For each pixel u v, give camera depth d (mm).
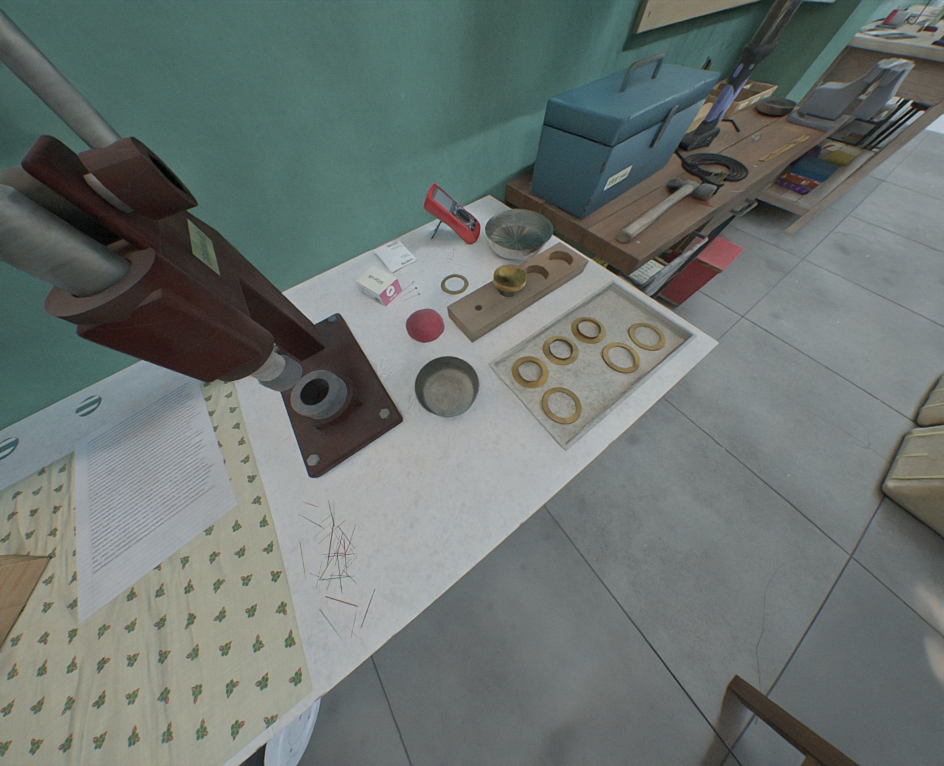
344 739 726
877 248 1537
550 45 438
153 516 303
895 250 1517
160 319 129
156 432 359
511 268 387
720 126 693
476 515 280
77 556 286
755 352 1246
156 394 392
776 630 762
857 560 825
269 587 261
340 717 749
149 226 141
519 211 500
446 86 397
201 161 307
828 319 1307
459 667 786
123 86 240
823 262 1510
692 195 535
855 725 649
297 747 662
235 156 321
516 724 716
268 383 224
